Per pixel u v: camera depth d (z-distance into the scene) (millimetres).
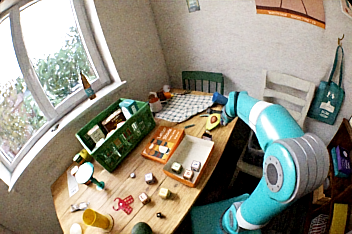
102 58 840
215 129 660
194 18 755
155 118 851
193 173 469
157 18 905
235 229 262
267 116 163
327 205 296
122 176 548
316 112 541
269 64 664
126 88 951
